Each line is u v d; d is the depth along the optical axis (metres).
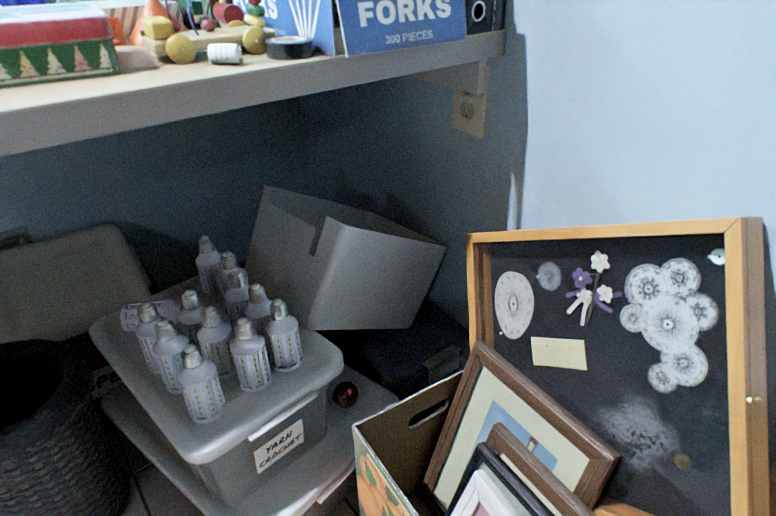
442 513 0.944
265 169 1.407
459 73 0.863
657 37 0.621
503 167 0.888
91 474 0.887
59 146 1.083
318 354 0.847
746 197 0.604
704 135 0.617
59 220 1.141
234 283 0.837
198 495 0.837
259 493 0.844
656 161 0.674
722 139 0.603
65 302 1.059
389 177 1.172
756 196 0.596
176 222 1.311
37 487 0.809
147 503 1.004
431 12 0.645
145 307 0.763
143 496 1.018
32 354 0.901
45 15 0.535
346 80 0.645
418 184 1.095
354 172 1.286
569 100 0.744
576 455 0.731
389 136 1.118
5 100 0.472
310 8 0.631
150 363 0.808
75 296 1.071
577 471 0.730
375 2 0.601
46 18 0.514
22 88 0.510
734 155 0.599
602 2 0.659
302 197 1.056
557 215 0.832
